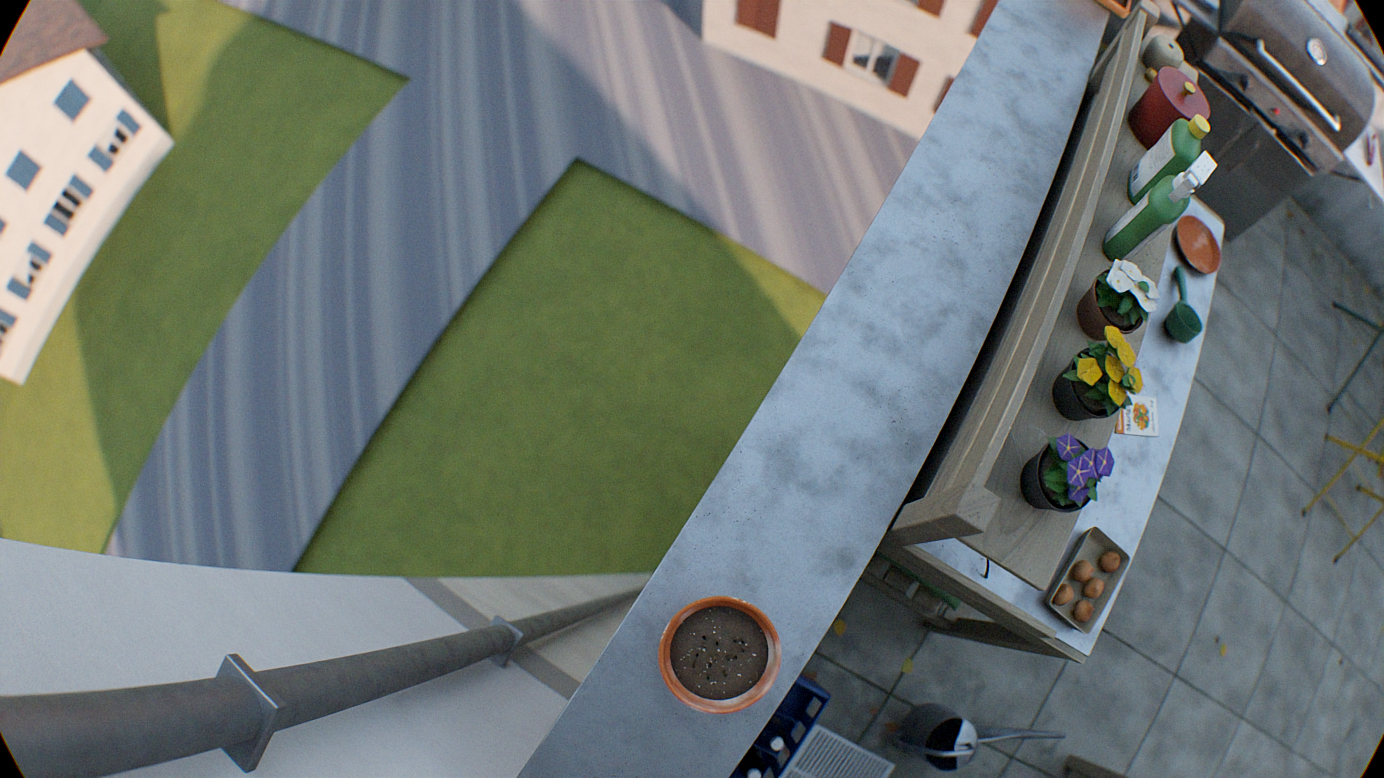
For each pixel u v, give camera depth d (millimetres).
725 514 984
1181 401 1163
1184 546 1916
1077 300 873
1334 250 2231
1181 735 1742
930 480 1040
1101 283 807
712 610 847
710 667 827
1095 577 1058
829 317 1056
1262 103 1469
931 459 1117
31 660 401
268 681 653
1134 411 1155
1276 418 2022
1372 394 2042
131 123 14951
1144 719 1770
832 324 1053
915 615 1894
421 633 1572
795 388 1029
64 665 451
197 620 809
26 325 14468
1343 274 2199
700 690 821
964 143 1141
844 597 953
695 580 961
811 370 1036
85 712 337
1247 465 1980
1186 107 826
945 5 11776
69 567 605
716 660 793
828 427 1014
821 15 13957
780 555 969
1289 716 1709
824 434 1012
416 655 1114
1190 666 1806
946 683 1839
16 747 232
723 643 835
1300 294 2162
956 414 1120
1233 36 1384
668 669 827
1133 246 829
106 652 545
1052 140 1149
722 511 985
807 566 965
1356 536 1880
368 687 890
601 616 3877
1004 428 757
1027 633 1083
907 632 1882
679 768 892
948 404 1022
